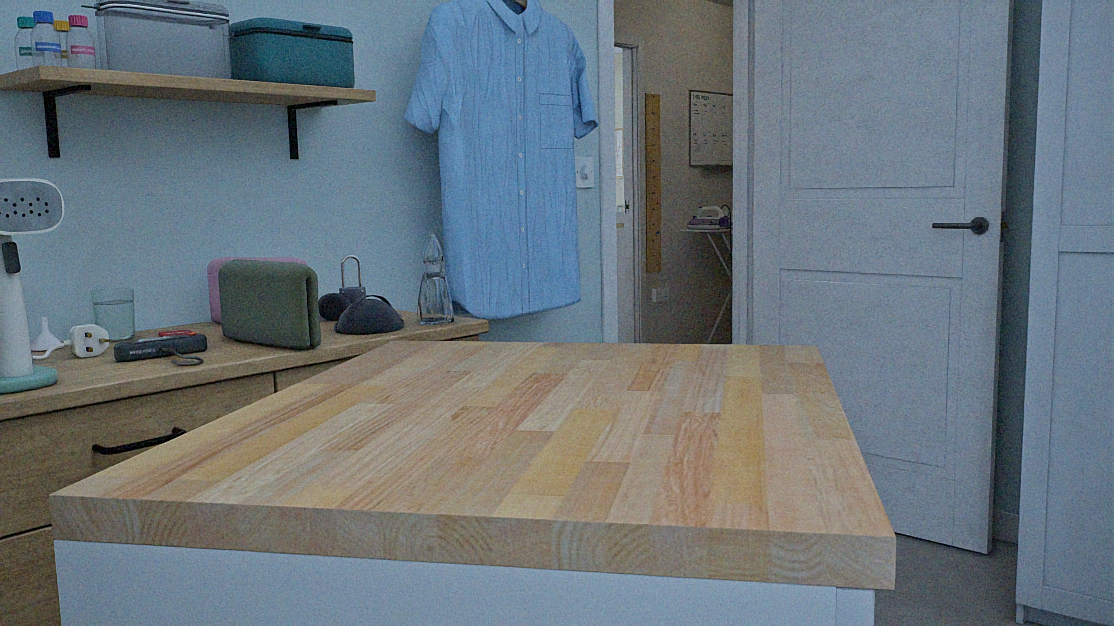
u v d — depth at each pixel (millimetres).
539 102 2299
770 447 857
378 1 2099
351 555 720
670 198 6224
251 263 1538
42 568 1222
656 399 1056
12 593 1197
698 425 940
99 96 1666
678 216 6308
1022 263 2951
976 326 2895
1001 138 2786
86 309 1675
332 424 975
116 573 764
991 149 2809
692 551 667
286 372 1473
